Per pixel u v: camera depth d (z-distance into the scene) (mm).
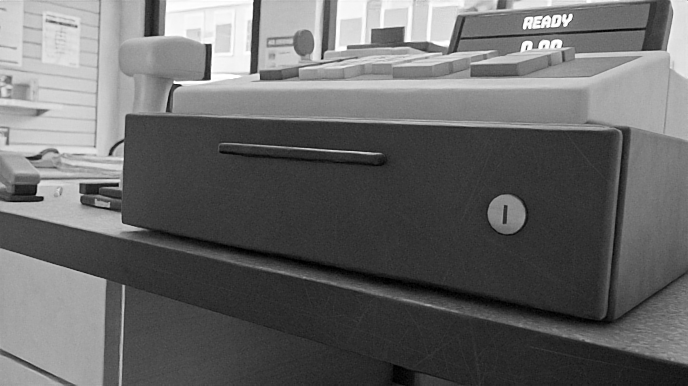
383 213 400
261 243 463
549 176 338
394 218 396
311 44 657
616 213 332
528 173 345
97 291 609
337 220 422
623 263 340
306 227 438
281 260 474
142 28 3864
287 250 448
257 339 767
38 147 3444
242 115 493
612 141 319
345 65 521
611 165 320
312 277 421
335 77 511
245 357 753
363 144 408
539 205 341
